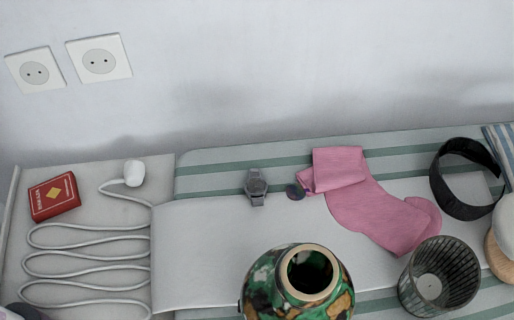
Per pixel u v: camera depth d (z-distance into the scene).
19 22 0.503
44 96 0.630
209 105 0.693
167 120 0.714
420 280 0.542
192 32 0.567
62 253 0.627
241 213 0.632
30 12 0.494
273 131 0.765
